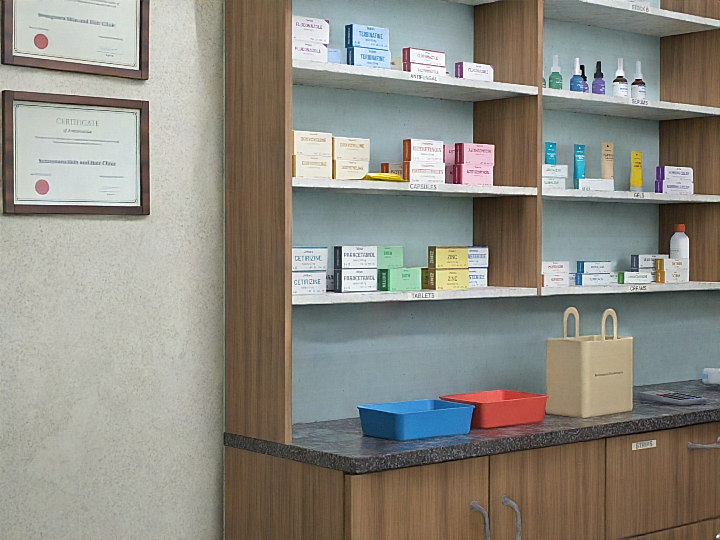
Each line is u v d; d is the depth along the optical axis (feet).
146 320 8.799
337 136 9.764
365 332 9.979
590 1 10.531
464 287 9.887
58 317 8.376
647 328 12.234
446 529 8.651
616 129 11.884
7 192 8.079
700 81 11.934
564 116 11.419
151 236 8.812
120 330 8.671
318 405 9.694
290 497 8.572
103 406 8.599
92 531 8.564
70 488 8.454
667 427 10.087
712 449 10.586
